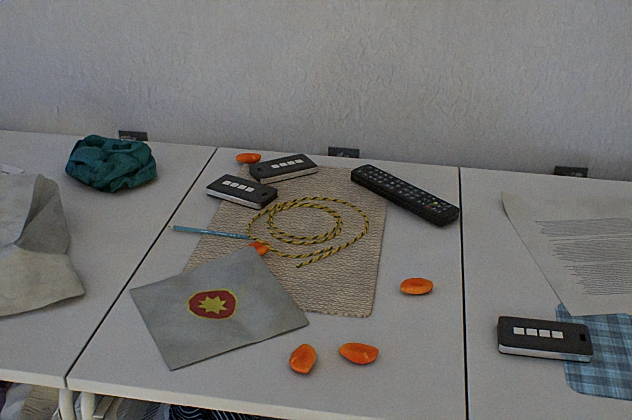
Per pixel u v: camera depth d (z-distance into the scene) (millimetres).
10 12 1352
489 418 724
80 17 1335
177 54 1341
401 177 1191
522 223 1065
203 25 1305
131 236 1017
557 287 923
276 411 739
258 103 1364
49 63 1392
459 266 963
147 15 1312
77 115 1439
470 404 741
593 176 1327
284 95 1347
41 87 1420
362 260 966
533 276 945
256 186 1116
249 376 772
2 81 1428
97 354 799
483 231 1044
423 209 1059
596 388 761
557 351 794
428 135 1340
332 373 779
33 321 847
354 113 1343
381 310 877
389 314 870
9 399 1032
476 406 738
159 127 1423
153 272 940
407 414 727
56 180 1163
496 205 1113
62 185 1149
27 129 1474
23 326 839
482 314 873
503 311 879
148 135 1436
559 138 1302
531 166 1338
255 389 755
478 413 730
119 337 825
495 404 741
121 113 1421
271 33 1292
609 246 1011
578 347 796
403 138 1351
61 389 798
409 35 1254
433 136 1340
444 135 1335
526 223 1065
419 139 1347
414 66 1280
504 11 1208
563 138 1301
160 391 752
